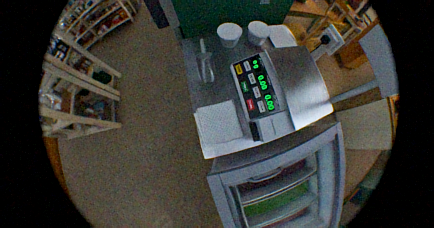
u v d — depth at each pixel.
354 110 0.879
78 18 0.868
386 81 0.103
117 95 1.386
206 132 0.466
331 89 1.328
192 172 1.149
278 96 0.406
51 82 0.414
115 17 1.511
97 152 1.175
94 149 1.184
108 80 1.227
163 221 0.955
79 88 0.795
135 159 1.176
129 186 1.075
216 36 0.590
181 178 1.131
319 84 0.385
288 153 0.381
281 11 0.550
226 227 0.309
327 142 0.396
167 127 1.272
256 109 0.433
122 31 1.729
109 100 1.245
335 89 1.326
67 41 0.444
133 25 1.740
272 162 0.376
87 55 0.772
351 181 0.917
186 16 0.499
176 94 1.360
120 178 1.097
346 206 0.649
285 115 0.381
